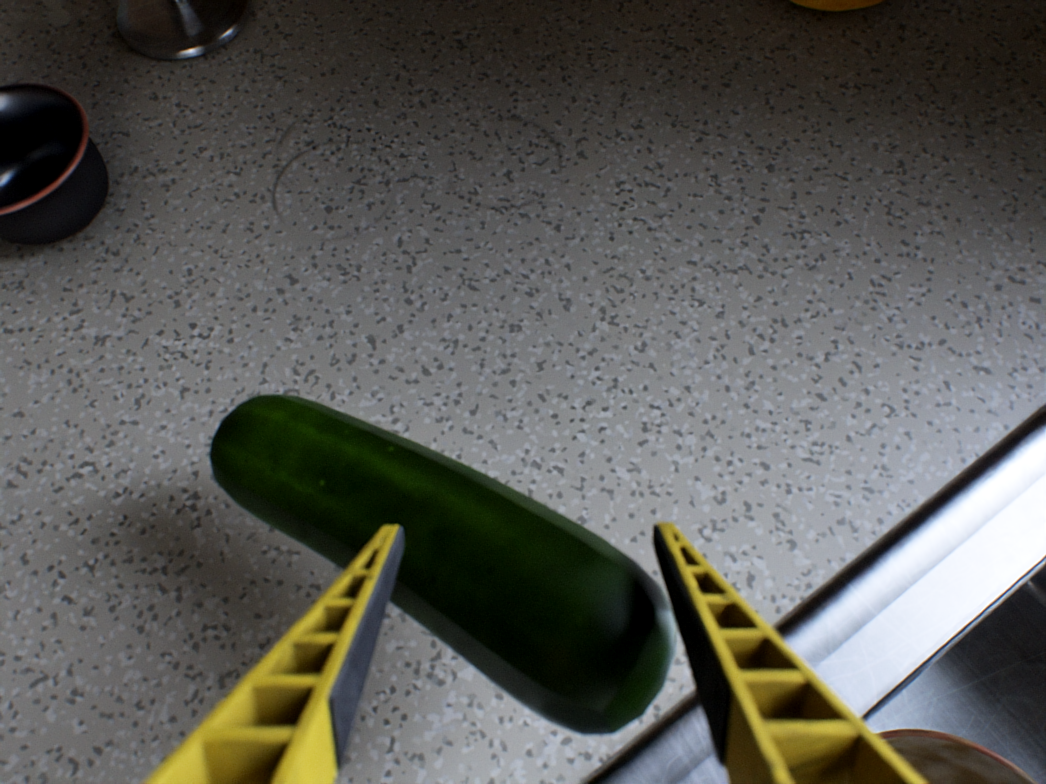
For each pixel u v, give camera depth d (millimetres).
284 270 302
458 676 236
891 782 97
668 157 319
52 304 299
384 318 291
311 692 116
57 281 303
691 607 139
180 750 101
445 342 286
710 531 252
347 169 321
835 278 291
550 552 167
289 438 199
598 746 227
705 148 320
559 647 155
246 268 303
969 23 345
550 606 159
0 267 307
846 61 338
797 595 243
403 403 276
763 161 316
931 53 338
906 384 272
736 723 111
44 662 242
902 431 265
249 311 294
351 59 349
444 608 173
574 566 164
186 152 329
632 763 221
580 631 155
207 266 304
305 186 318
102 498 265
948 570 242
